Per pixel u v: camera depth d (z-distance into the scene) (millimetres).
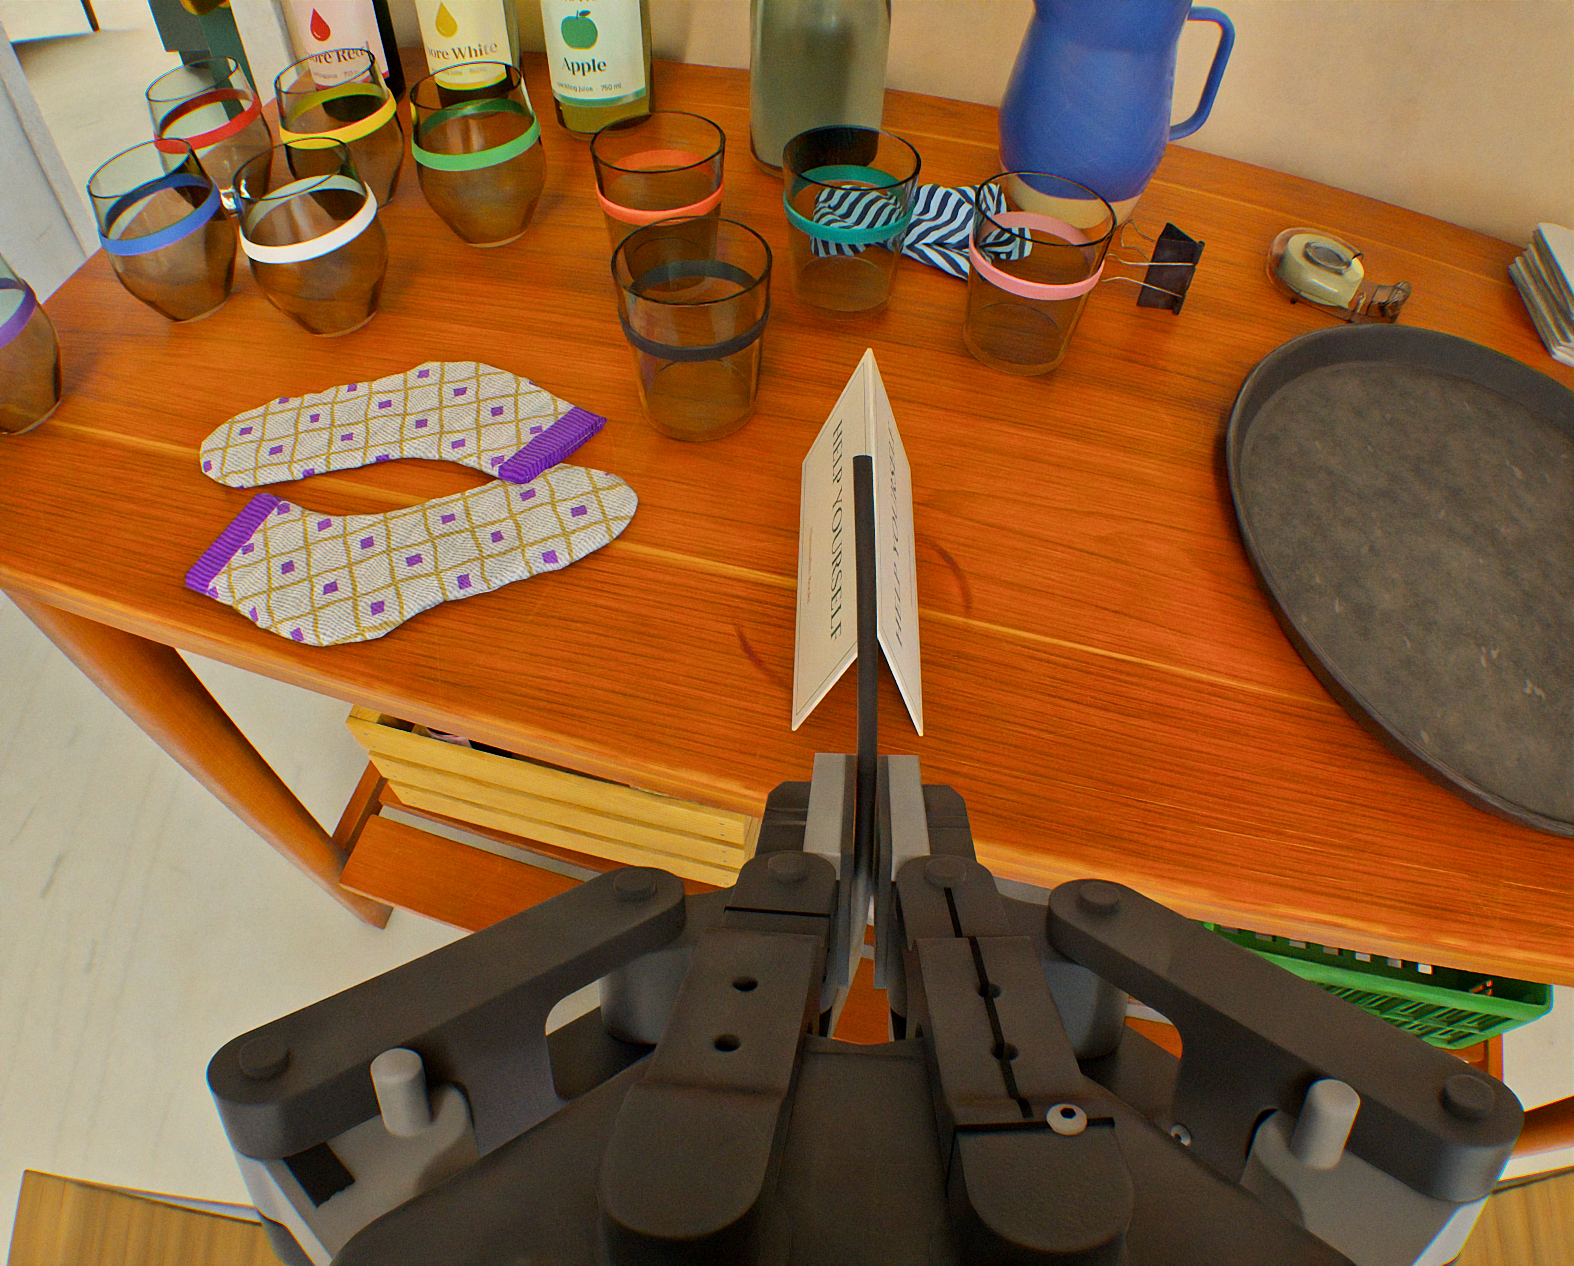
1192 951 100
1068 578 446
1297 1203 73
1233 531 465
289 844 930
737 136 679
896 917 119
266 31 810
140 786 1288
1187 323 562
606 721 401
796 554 452
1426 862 363
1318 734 399
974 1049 80
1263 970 96
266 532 447
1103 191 576
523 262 584
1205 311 570
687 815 871
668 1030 83
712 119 695
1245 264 604
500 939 105
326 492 472
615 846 989
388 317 554
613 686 410
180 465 485
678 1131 68
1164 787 385
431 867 1035
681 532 459
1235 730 400
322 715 1367
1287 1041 84
